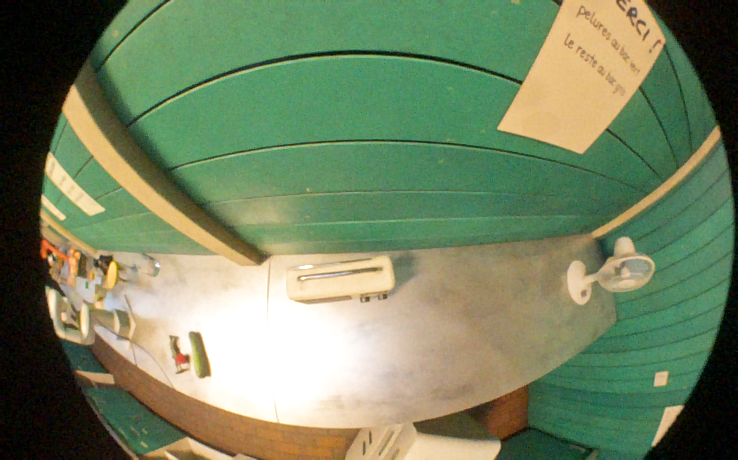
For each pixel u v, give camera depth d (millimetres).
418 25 108
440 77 157
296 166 255
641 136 160
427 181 318
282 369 449
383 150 249
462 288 611
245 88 136
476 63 139
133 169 126
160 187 190
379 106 187
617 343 517
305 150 232
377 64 143
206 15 52
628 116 138
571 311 594
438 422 553
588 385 602
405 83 163
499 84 158
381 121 206
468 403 446
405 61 142
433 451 388
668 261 296
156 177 178
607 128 178
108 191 148
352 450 806
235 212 336
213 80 116
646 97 88
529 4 68
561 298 617
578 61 102
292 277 427
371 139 230
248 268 564
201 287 506
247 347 458
